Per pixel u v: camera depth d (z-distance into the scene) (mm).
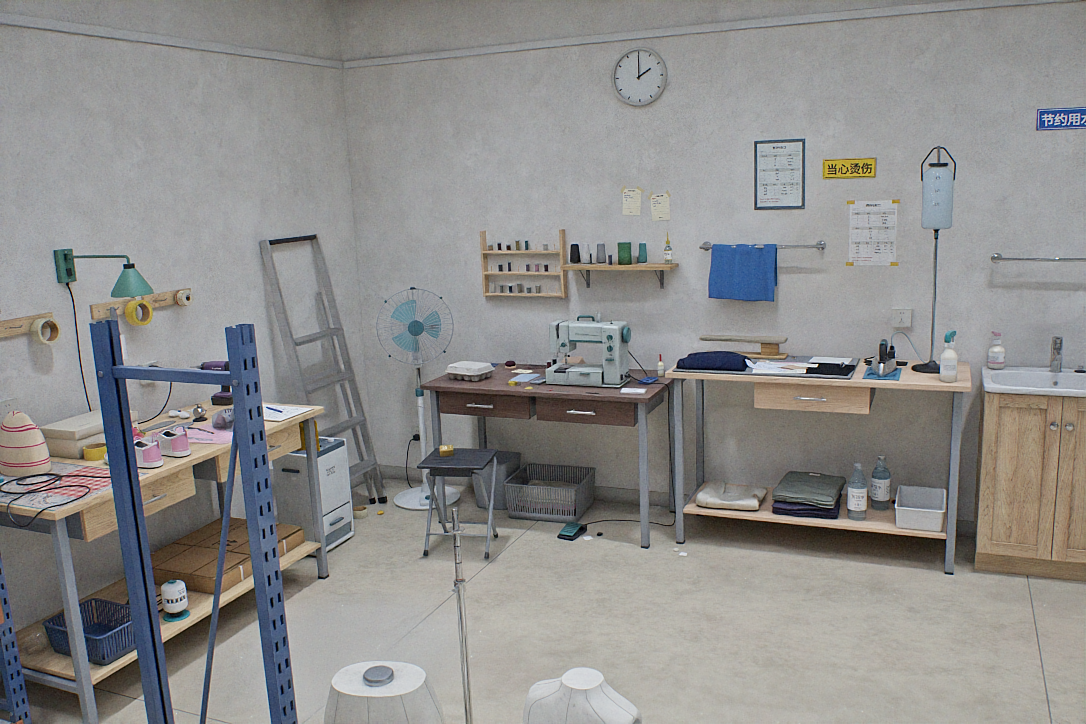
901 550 4289
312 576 4286
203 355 4357
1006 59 3956
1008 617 3606
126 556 2043
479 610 3883
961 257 4184
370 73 5185
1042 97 3931
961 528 4407
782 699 3129
